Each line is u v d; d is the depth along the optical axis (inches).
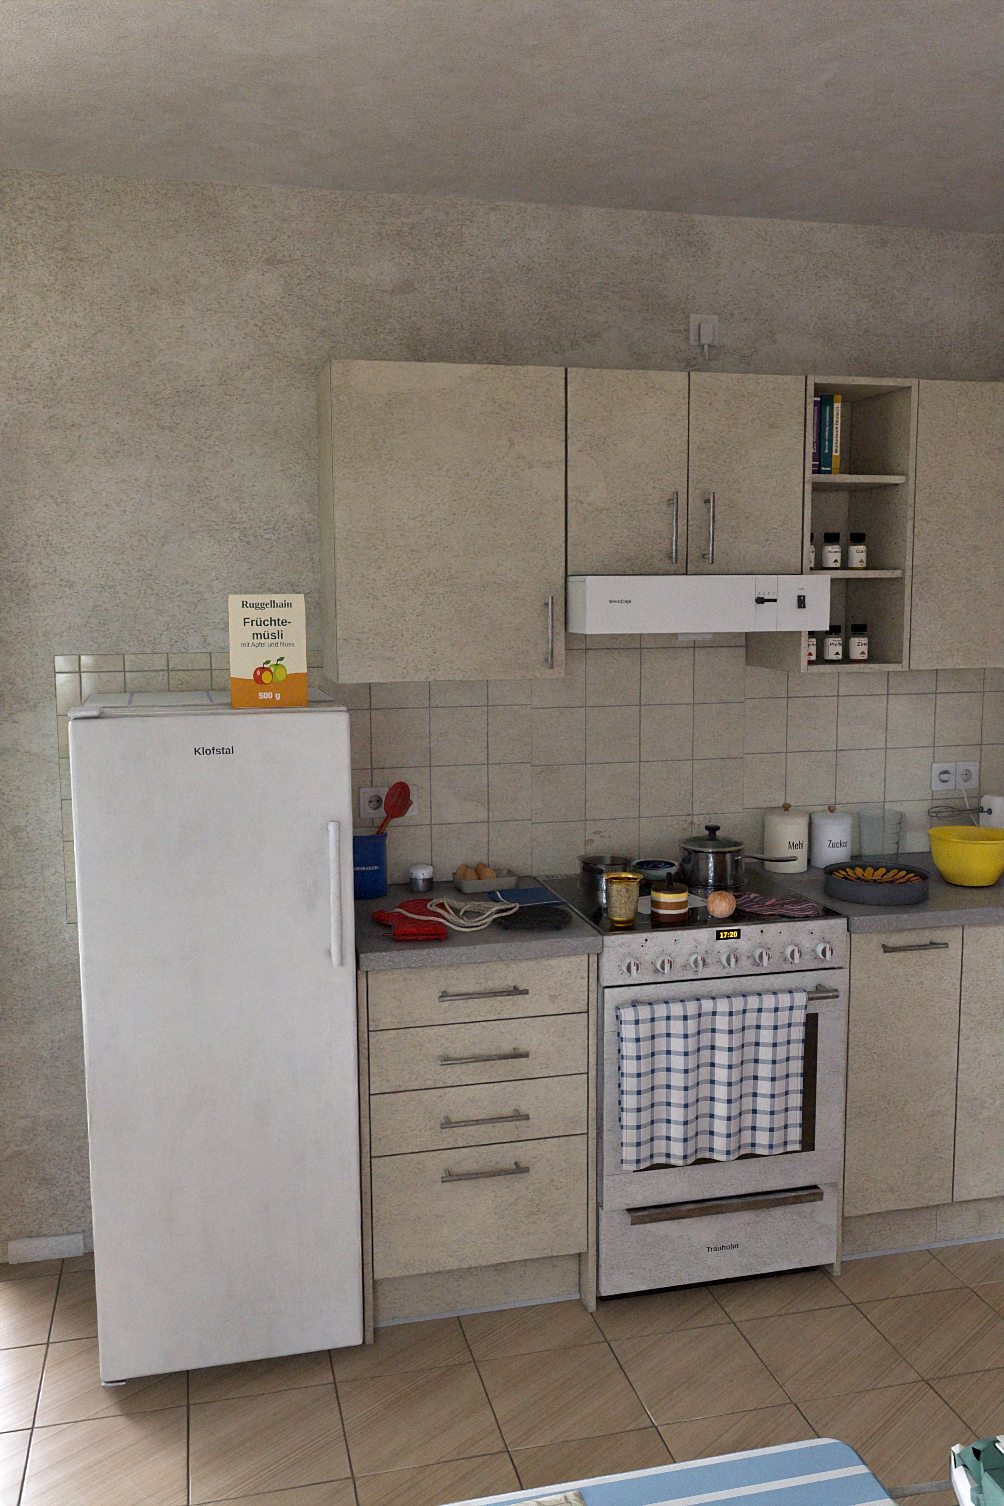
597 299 130.16
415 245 125.24
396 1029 110.62
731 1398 105.72
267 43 89.63
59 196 117.18
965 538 128.80
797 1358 111.11
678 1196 117.53
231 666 105.08
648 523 120.71
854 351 137.47
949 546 128.49
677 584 115.89
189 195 119.80
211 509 123.67
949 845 128.25
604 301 130.35
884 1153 123.80
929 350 139.53
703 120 105.00
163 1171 104.56
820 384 124.12
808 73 95.47
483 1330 115.56
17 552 119.99
